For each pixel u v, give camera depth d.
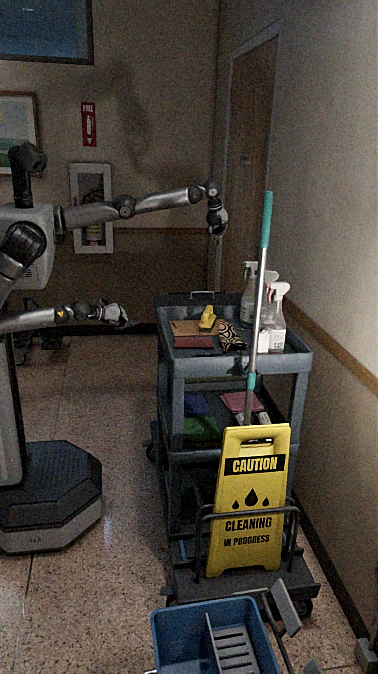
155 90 3.478
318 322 1.915
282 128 2.232
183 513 1.945
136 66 3.397
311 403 2.006
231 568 1.703
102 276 3.963
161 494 2.052
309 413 2.031
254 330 1.427
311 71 1.899
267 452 1.480
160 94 3.494
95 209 1.860
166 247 3.954
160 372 2.056
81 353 3.802
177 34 3.360
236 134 3.082
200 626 1.472
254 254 2.736
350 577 1.717
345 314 1.691
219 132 3.476
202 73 3.484
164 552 2.003
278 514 1.594
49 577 1.872
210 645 1.377
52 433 2.773
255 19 2.571
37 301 3.957
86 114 3.463
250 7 2.650
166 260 3.998
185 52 3.413
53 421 2.889
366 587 1.607
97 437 2.751
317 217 1.890
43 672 1.541
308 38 1.916
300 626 1.230
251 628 1.465
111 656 1.596
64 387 3.282
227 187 3.362
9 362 1.818
